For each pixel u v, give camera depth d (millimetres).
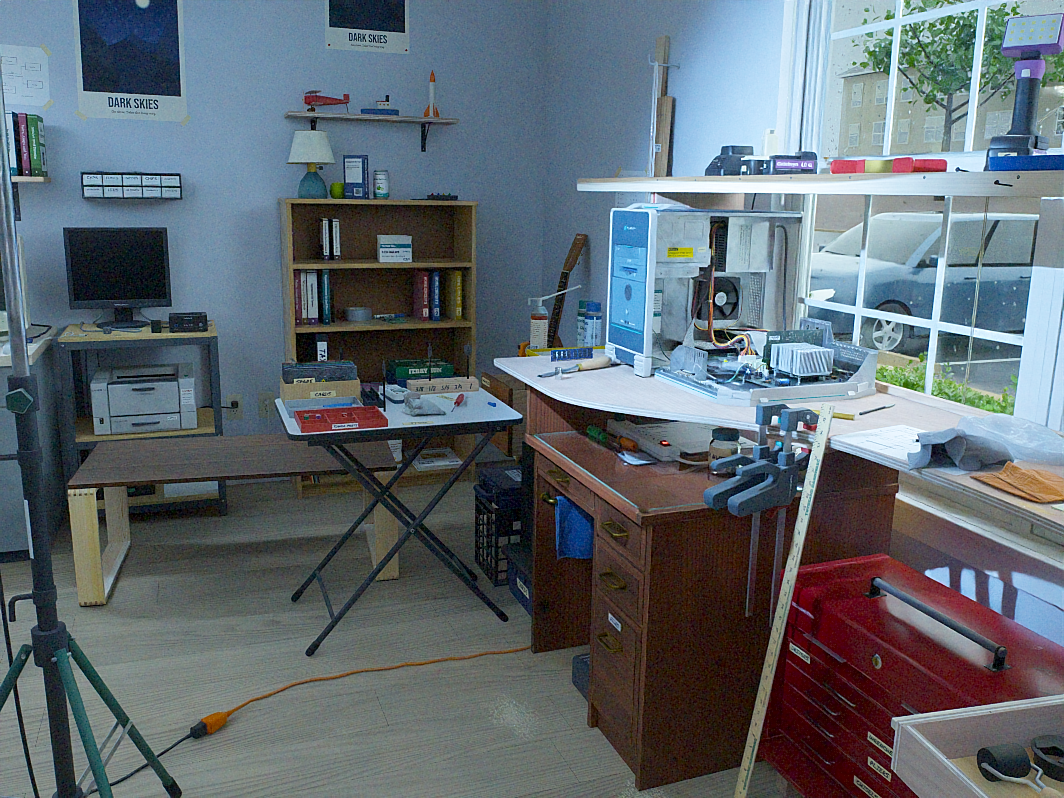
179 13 3590
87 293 3538
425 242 4116
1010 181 1379
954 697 1498
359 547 3352
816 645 1891
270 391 4022
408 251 3877
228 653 2565
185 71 3641
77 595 2905
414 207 4066
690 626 1959
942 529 2087
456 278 3996
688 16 3006
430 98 3924
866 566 1988
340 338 4065
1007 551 1902
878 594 1842
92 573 2802
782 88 2585
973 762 1082
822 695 1882
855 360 2192
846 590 1864
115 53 3538
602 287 3753
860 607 1787
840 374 2230
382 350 4146
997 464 1586
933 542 2116
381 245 3837
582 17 3777
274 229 3889
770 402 2018
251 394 3995
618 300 2415
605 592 2113
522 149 4212
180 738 2161
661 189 2386
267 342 3975
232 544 3355
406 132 4006
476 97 4086
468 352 2929
